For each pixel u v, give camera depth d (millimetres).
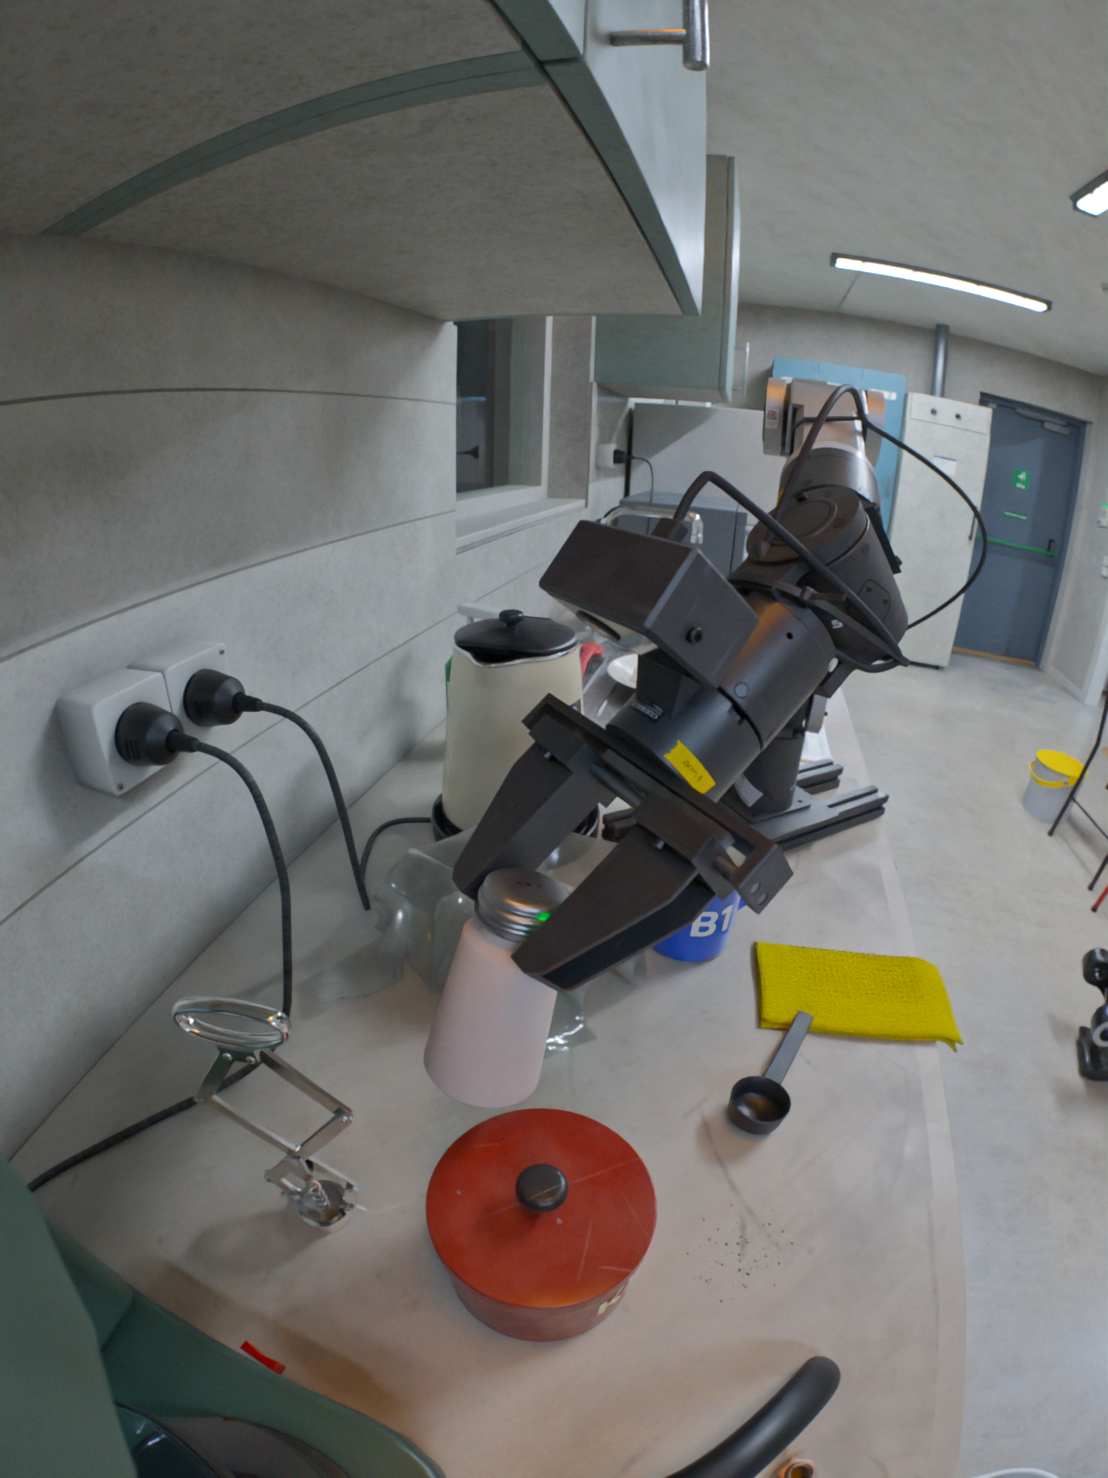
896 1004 469
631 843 244
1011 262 1986
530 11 119
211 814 501
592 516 1653
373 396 614
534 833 284
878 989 485
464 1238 241
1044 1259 846
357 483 626
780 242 2560
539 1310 214
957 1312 243
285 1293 264
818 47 868
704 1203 334
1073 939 1739
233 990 469
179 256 325
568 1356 249
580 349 1410
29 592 302
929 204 1690
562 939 235
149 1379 171
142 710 353
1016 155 1077
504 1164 278
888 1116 381
